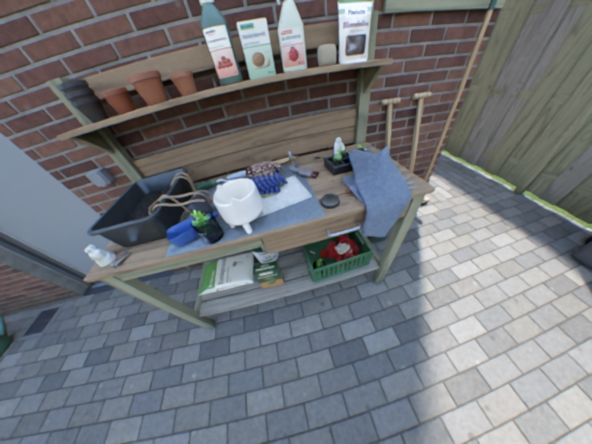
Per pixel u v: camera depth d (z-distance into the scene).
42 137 0.651
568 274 1.020
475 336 0.896
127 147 0.781
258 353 1.013
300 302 1.222
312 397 0.830
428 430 0.677
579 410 0.615
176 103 0.564
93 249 0.528
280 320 1.144
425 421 0.703
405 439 0.670
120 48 0.550
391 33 0.704
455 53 0.809
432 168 1.363
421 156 1.253
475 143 1.944
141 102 0.678
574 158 1.213
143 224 0.548
